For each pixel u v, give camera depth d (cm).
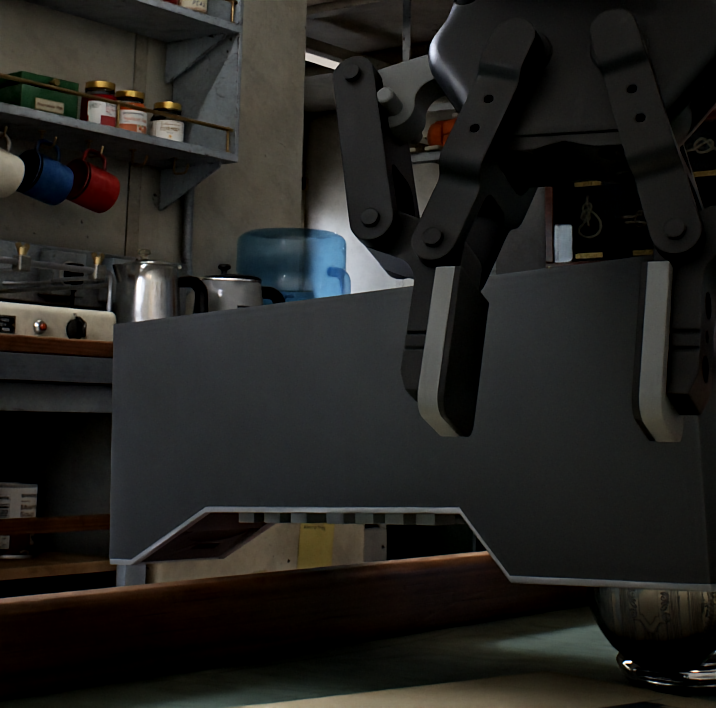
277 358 51.8
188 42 327.9
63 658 42.0
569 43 39.8
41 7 304.7
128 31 323.3
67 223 303.4
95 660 42.9
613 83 37.9
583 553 42.0
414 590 55.1
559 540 42.6
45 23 305.1
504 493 44.2
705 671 43.5
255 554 253.4
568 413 43.1
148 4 302.0
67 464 245.4
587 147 38.2
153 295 263.1
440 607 56.2
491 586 59.0
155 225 322.9
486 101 39.3
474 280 38.7
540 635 54.9
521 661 48.7
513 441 44.3
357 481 48.3
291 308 51.7
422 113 42.0
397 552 646.3
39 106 283.2
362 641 52.5
